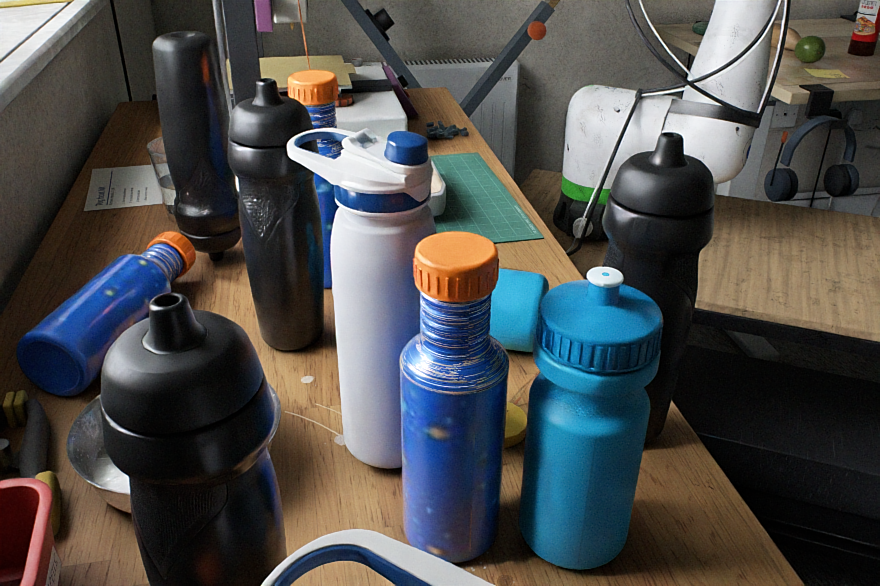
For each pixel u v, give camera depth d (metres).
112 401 0.320
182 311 0.322
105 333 0.664
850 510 1.398
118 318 0.682
